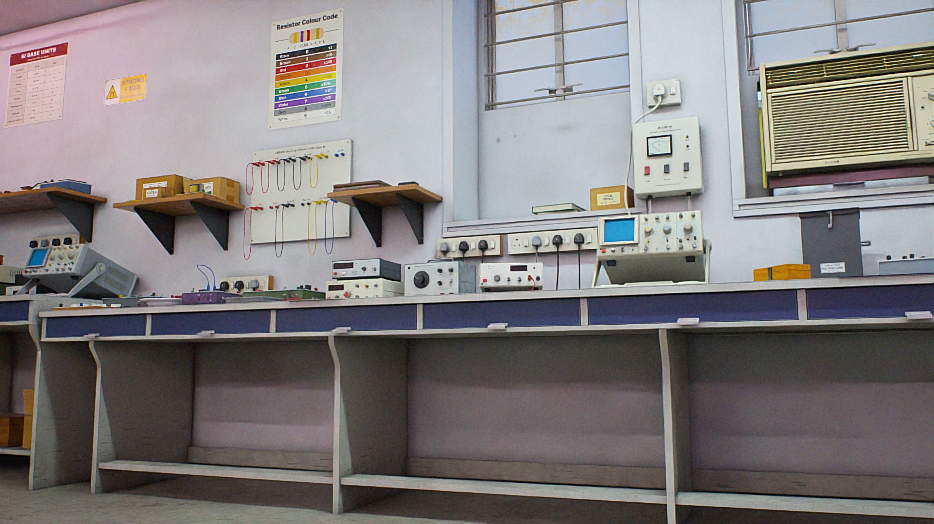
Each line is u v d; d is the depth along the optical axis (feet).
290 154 11.234
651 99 9.286
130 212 12.350
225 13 12.123
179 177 11.449
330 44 11.279
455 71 10.546
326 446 10.478
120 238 12.362
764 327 7.416
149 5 12.775
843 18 9.755
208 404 11.302
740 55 10.023
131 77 12.713
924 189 8.120
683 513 7.645
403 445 9.852
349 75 11.091
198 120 12.053
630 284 7.639
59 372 10.365
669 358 7.213
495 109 11.487
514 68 11.487
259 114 11.615
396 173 10.598
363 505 8.795
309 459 10.413
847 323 6.528
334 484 8.349
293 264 11.046
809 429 8.289
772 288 6.733
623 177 10.405
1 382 12.674
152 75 12.546
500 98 11.511
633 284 7.627
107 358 9.919
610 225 7.973
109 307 9.779
